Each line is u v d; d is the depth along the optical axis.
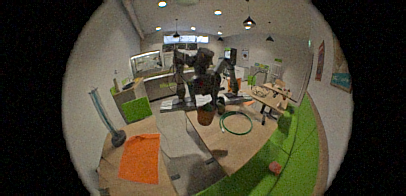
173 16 1.681
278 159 0.499
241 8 1.180
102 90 0.477
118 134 0.365
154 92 2.252
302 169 0.163
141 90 1.380
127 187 0.140
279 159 0.495
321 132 0.149
